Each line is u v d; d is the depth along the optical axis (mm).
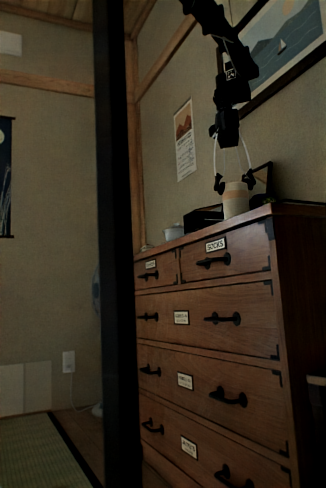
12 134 2434
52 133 2540
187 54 2119
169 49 2274
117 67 594
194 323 1100
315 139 1280
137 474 509
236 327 917
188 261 1140
